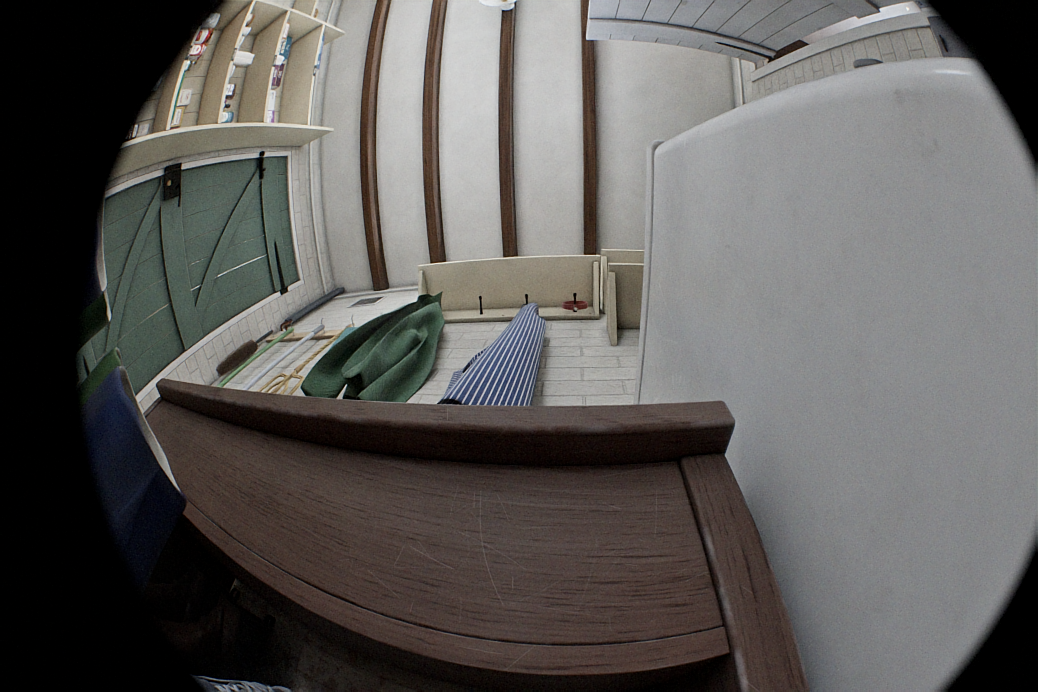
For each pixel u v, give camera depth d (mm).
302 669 172
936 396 54
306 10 487
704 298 275
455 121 1549
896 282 72
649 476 172
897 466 69
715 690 75
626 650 86
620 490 164
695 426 173
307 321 1546
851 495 92
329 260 1916
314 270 1754
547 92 1488
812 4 348
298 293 1607
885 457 76
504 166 1621
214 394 177
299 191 1421
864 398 93
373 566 111
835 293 110
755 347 189
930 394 57
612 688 140
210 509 97
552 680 92
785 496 143
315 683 161
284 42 560
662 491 162
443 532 137
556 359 1079
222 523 94
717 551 121
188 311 684
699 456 178
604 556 129
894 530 62
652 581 115
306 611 85
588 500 159
